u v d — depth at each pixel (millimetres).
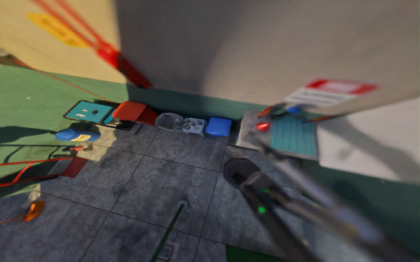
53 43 501
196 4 257
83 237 1103
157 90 798
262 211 405
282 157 410
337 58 317
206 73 499
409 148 363
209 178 1329
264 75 441
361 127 508
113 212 1193
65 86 1172
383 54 284
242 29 291
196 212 1184
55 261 1030
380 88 388
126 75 601
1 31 490
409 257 192
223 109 920
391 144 406
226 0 240
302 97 531
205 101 825
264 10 244
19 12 374
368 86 389
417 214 580
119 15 318
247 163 1170
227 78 505
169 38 360
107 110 1198
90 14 332
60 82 1066
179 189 1280
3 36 523
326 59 326
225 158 1430
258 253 1029
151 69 553
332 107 572
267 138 714
